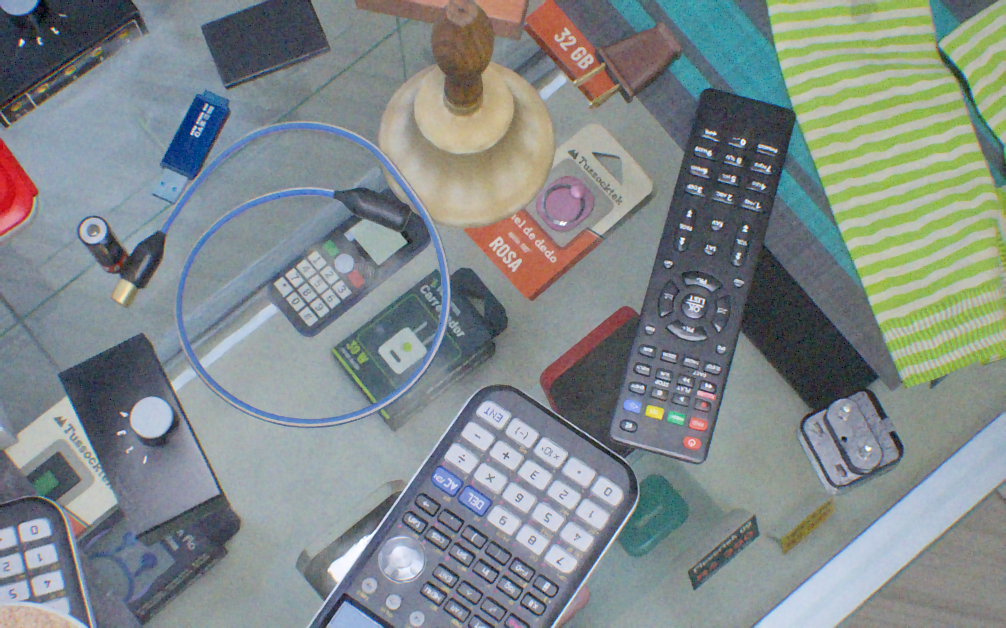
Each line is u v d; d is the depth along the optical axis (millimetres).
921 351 890
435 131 861
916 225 902
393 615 851
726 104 901
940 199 901
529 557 857
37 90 903
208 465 862
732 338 877
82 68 914
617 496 861
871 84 910
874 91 910
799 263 903
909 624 1809
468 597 850
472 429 868
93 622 855
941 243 896
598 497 863
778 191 911
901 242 902
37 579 851
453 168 878
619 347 1141
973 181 904
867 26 927
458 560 855
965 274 885
